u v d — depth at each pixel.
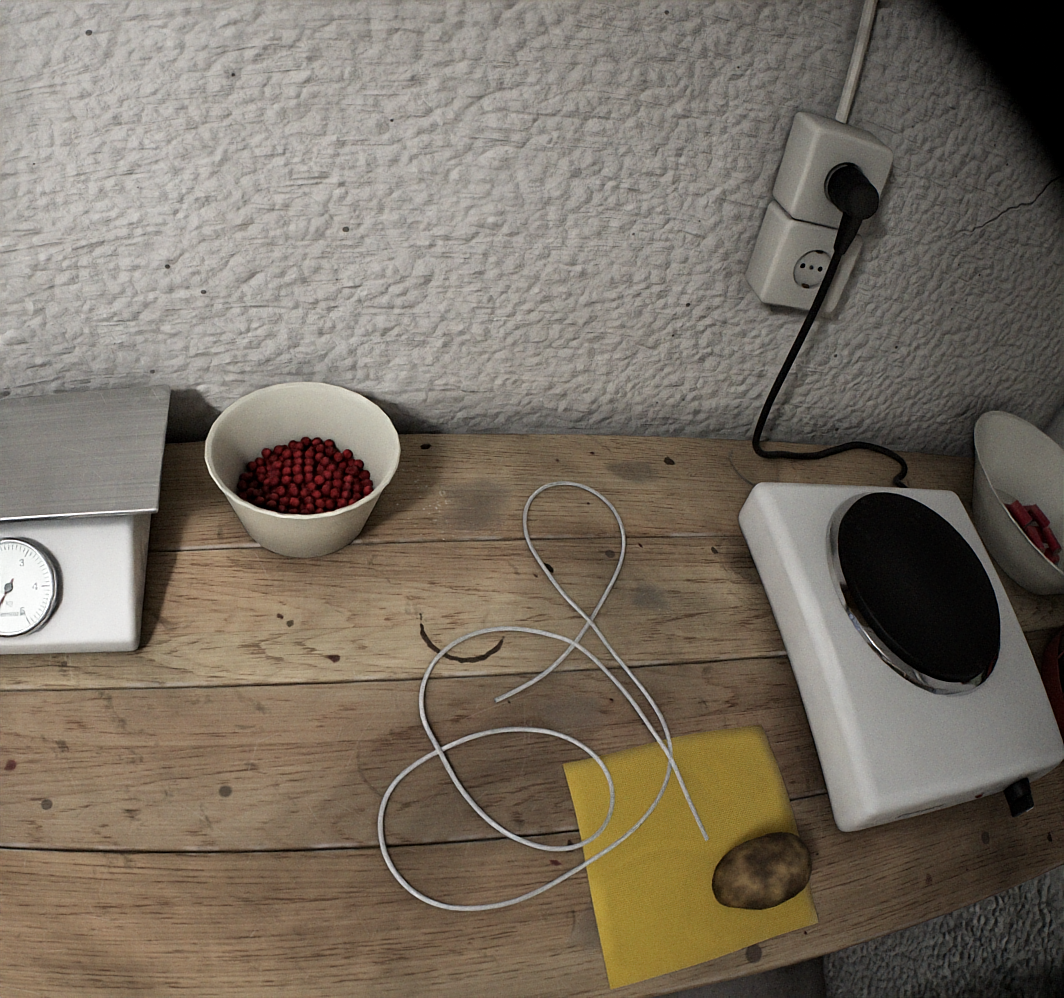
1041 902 0.602
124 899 0.479
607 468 0.657
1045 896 0.596
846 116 0.385
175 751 0.535
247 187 0.505
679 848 0.470
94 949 0.461
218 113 0.455
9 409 0.617
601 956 0.437
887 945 0.935
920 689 0.445
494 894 0.467
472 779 0.512
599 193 0.493
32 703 0.560
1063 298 0.465
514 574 0.600
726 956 0.425
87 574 0.562
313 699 0.551
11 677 0.572
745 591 0.579
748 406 0.662
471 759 0.520
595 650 0.559
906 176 0.421
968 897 0.410
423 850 0.487
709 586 0.584
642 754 0.510
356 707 0.546
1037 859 0.410
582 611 0.571
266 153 0.483
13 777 0.528
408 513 0.637
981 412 0.622
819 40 0.350
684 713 0.525
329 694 0.553
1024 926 0.624
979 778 0.402
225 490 0.561
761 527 0.555
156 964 0.455
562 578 0.595
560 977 0.433
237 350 0.631
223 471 0.604
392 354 0.634
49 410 0.613
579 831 0.486
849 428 0.669
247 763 0.528
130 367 0.642
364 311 0.597
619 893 0.458
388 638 0.575
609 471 0.655
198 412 0.688
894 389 0.617
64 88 0.431
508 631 0.572
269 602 0.597
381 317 0.601
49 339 0.613
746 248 0.515
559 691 0.543
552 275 0.559
